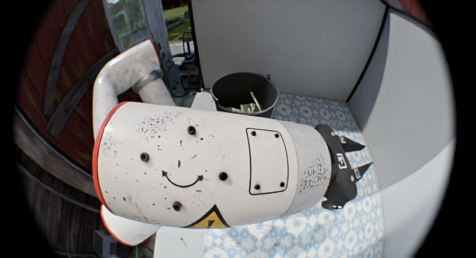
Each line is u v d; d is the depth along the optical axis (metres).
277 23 0.591
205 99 0.937
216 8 0.551
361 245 0.277
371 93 0.618
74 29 0.329
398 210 0.229
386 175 0.422
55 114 0.339
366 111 0.686
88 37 0.529
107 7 0.714
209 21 0.614
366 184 0.494
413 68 0.201
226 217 0.053
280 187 0.059
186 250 0.380
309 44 0.651
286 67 0.812
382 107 0.516
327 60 0.703
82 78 0.590
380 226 0.294
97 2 0.424
